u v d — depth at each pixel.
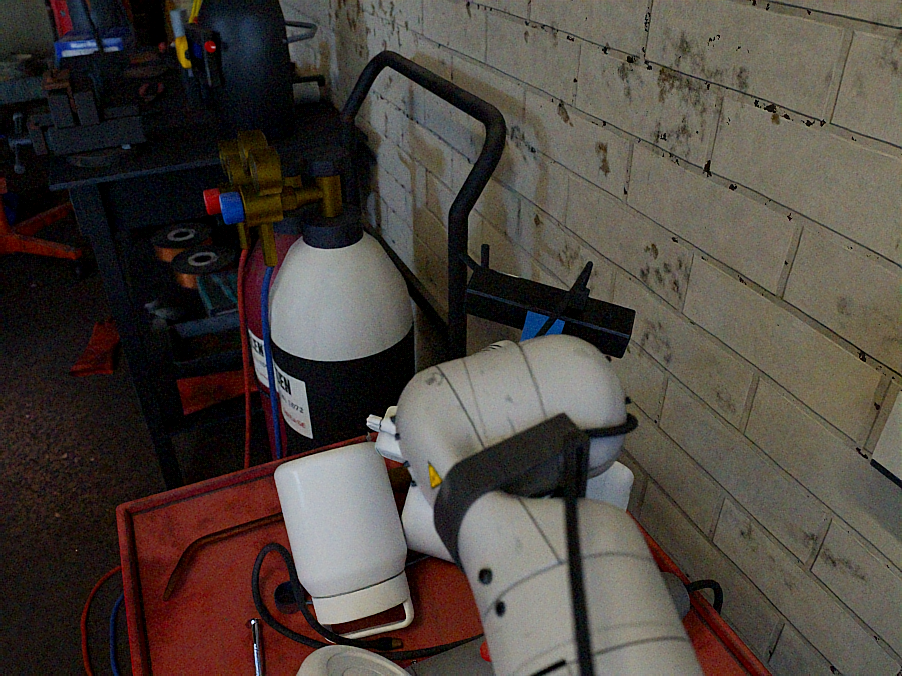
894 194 0.487
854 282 0.534
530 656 0.234
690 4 0.618
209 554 0.725
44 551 1.701
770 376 0.637
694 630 0.650
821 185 0.541
